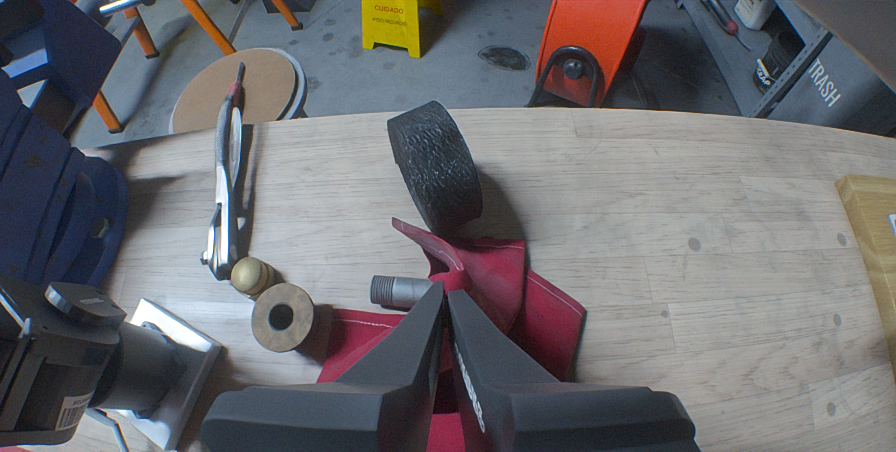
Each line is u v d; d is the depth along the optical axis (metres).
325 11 1.797
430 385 0.094
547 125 0.324
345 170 0.316
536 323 0.241
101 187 0.306
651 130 0.318
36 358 0.116
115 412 0.244
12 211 0.217
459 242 0.274
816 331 0.238
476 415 0.077
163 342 0.238
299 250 0.290
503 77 1.537
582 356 0.248
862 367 0.221
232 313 0.273
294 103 0.752
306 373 0.254
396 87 1.544
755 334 0.243
